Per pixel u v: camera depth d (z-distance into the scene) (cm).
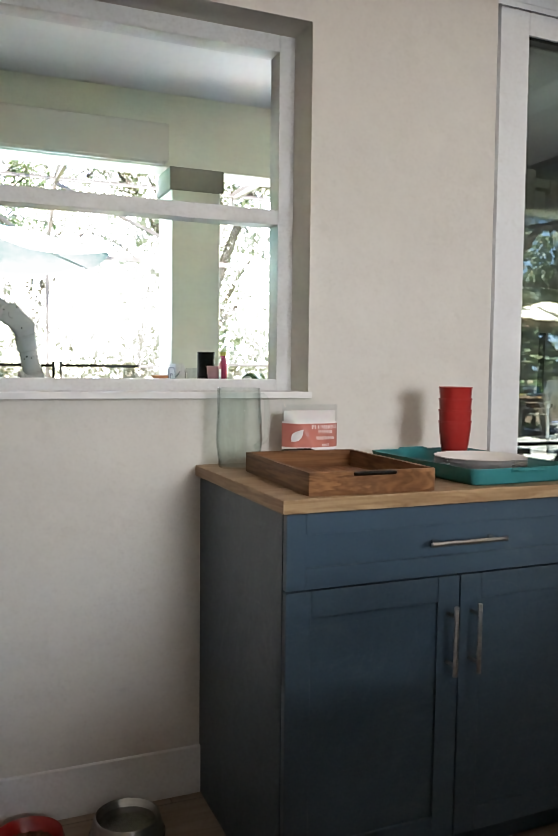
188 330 566.6
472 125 242.2
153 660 213.5
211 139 568.1
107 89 537.3
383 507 166.8
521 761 189.5
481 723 184.0
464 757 182.0
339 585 166.1
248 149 579.5
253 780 180.1
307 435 213.5
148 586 211.6
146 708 213.6
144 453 208.8
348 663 168.9
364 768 172.2
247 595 182.0
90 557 205.0
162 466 211.0
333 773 169.2
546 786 193.2
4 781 198.8
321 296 226.0
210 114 566.6
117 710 210.5
